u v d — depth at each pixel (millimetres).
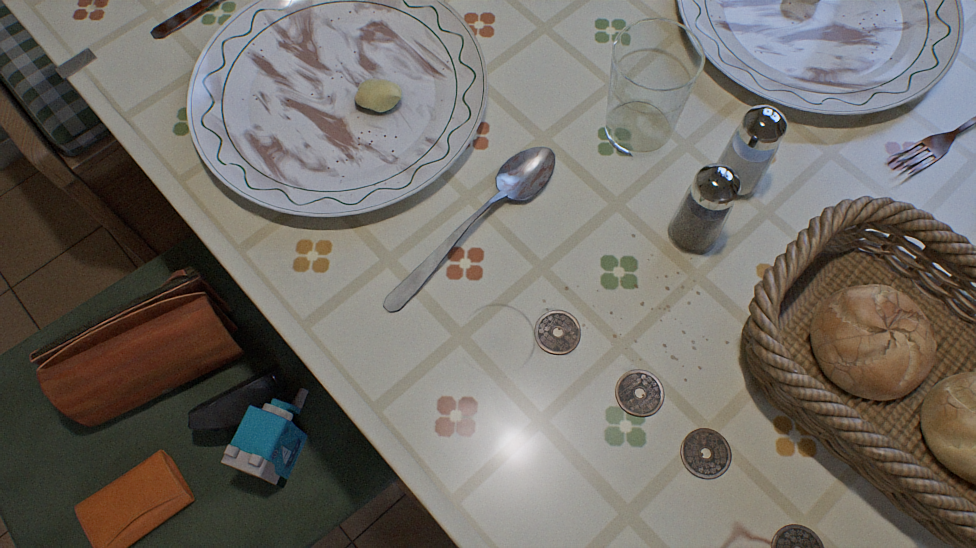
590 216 602
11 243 1433
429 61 655
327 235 596
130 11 691
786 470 520
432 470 521
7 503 802
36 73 1023
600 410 537
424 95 642
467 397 542
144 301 782
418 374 549
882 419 522
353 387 545
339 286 577
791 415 531
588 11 689
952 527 449
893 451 456
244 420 749
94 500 780
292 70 653
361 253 589
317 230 597
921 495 452
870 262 572
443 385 545
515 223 599
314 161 615
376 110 626
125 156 1100
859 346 506
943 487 448
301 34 670
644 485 516
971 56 666
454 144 607
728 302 571
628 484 516
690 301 571
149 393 809
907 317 517
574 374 548
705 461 521
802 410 507
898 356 501
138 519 771
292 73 652
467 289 576
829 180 614
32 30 683
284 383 814
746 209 604
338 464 818
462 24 656
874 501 511
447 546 1207
